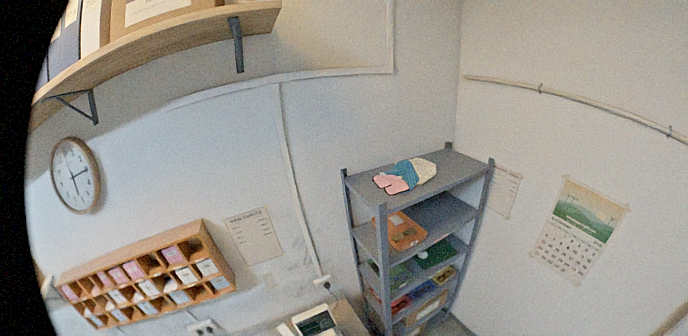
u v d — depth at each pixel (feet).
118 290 0.997
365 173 3.268
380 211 2.377
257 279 2.903
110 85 0.740
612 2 1.284
